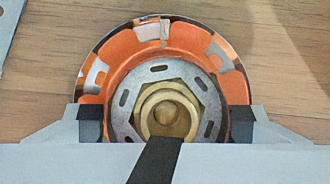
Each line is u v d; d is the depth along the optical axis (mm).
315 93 256
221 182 149
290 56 257
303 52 257
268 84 255
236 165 157
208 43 248
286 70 256
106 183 147
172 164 146
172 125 215
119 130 212
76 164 156
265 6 258
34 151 162
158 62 215
